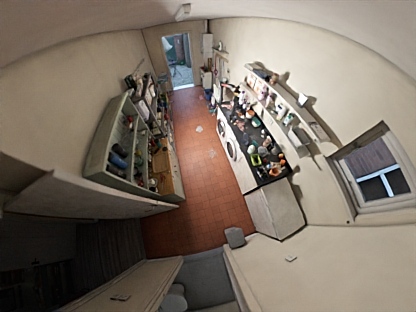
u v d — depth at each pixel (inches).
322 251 21.15
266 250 40.57
